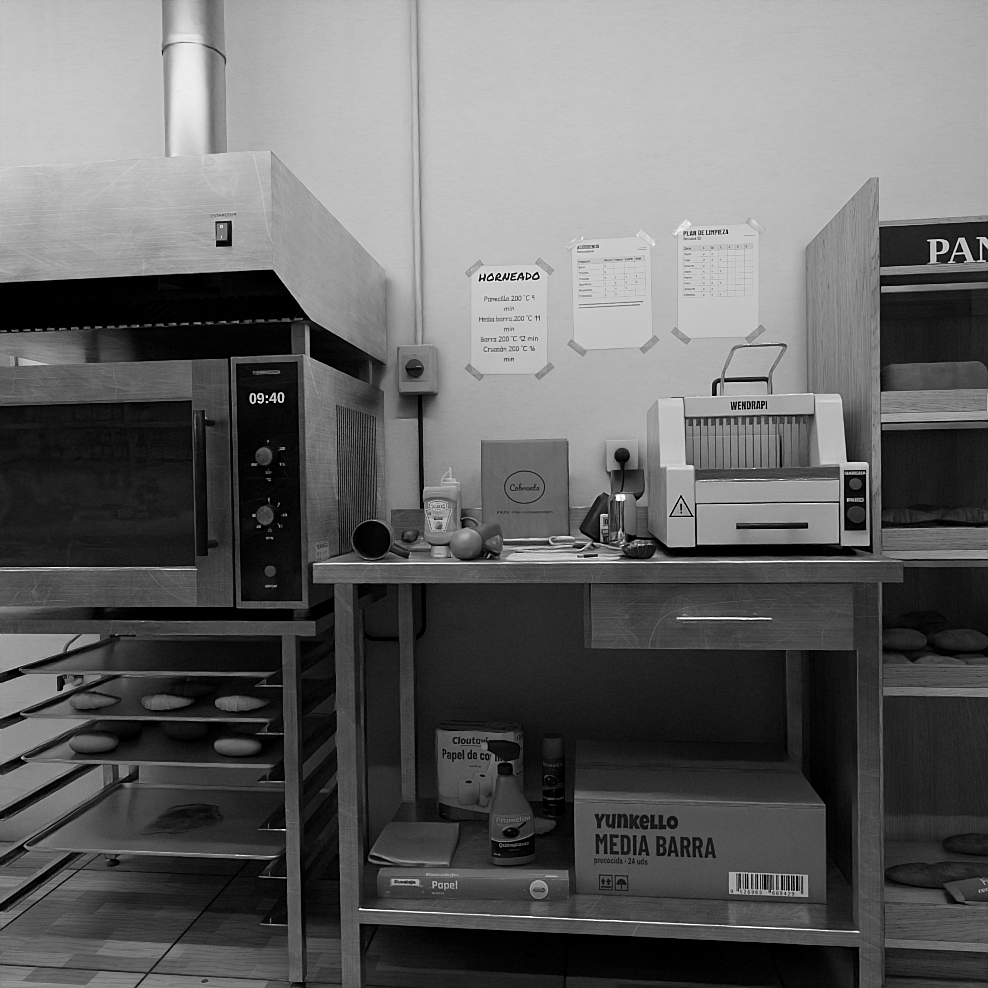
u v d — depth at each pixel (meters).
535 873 1.717
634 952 1.855
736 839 1.678
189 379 1.651
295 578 1.632
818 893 1.661
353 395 1.969
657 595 1.568
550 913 1.642
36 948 1.911
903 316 2.122
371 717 2.355
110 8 2.403
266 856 1.801
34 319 1.814
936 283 1.766
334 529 1.806
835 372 1.940
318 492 1.702
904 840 2.175
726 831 1.680
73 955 1.879
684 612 1.563
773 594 1.543
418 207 2.289
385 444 2.334
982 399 1.673
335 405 1.826
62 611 1.861
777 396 1.762
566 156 2.258
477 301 2.293
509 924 1.635
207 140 2.061
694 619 1.518
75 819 2.044
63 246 1.517
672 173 2.226
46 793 1.953
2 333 1.762
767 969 1.783
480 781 2.092
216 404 1.646
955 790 2.158
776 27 2.187
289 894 1.727
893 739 2.173
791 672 2.105
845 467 1.586
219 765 1.813
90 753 1.913
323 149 2.338
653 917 1.620
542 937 1.923
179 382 1.654
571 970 1.791
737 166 2.206
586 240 2.255
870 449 1.708
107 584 1.681
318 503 1.701
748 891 1.677
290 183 1.564
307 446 1.639
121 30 2.401
